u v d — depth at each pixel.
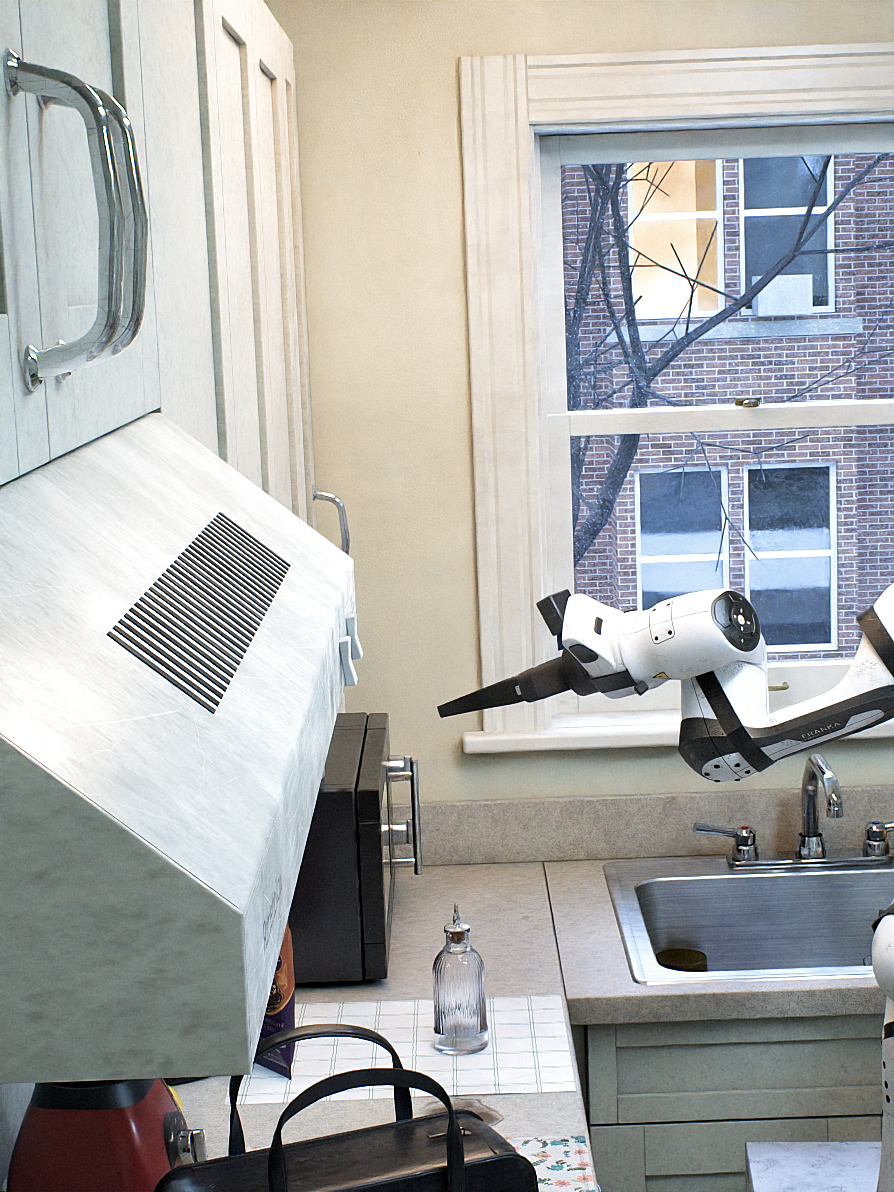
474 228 3.103
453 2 3.071
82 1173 2.015
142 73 1.320
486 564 3.184
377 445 3.174
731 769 2.241
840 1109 2.700
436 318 3.144
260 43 2.219
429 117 3.097
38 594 0.765
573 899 3.060
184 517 1.088
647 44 3.081
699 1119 2.701
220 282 1.732
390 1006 2.641
